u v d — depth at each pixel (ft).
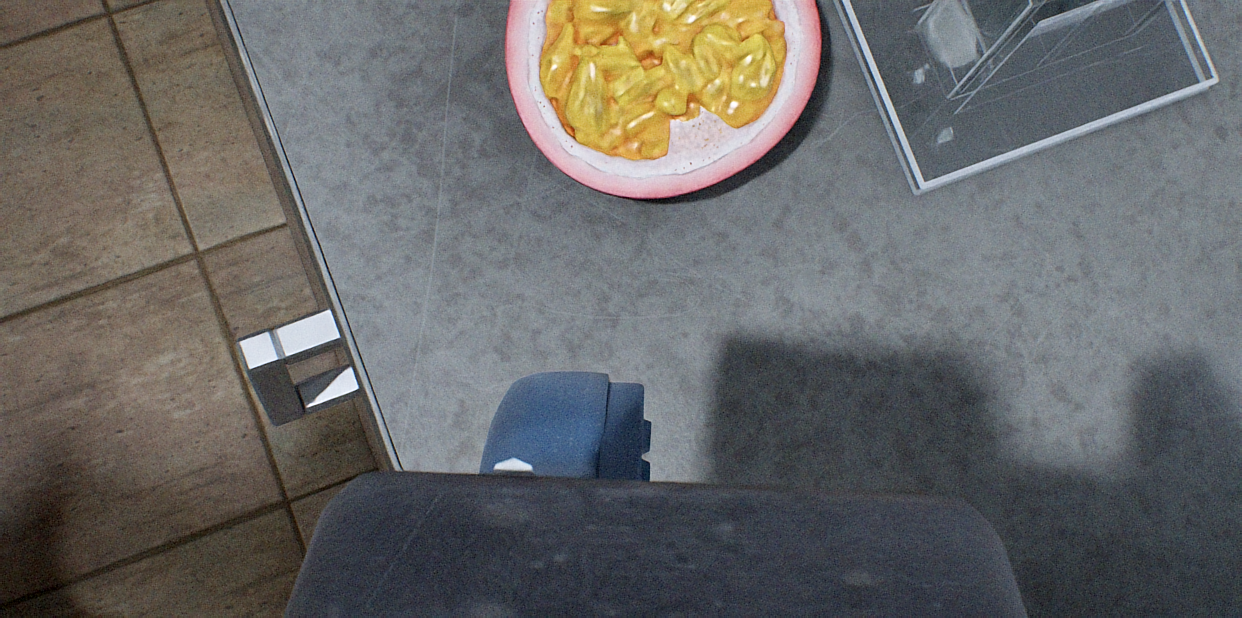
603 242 1.246
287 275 4.197
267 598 4.066
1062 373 1.262
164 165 4.219
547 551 0.283
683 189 1.154
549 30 1.157
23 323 4.121
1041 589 1.234
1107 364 1.267
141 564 4.052
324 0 1.257
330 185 1.234
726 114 1.155
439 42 1.260
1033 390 1.258
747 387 1.238
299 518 4.104
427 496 0.298
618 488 0.303
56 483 4.066
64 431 4.088
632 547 0.286
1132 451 1.257
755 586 0.276
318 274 1.291
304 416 4.144
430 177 1.242
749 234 1.258
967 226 1.274
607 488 0.303
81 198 4.182
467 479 0.305
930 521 0.297
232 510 4.093
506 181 1.247
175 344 4.145
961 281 1.267
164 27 4.271
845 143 1.276
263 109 1.240
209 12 3.920
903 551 0.288
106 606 4.030
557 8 1.154
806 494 0.304
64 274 4.148
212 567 4.066
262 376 1.732
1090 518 1.246
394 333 1.221
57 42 4.240
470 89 1.256
